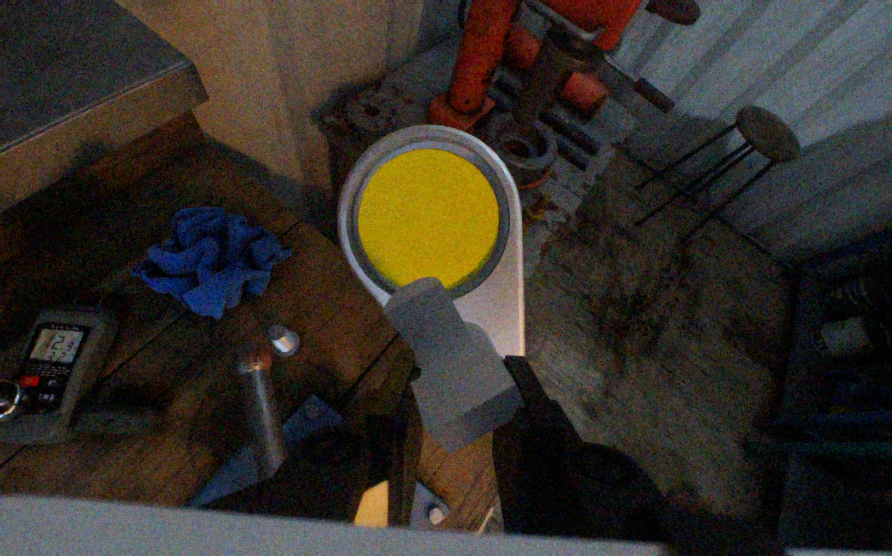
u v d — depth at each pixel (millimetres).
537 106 580
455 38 887
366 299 446
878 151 1453
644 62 1758
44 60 190
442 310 76
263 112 575
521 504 62
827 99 1457
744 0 1412
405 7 741
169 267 371
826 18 1306
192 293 351
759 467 1463
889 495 1317
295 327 412
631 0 408
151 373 360
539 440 59
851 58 1340
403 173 140
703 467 1408
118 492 314
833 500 1248
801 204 1769
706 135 1822
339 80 708
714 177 1785
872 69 1315
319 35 606
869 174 1541
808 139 1572
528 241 670
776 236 1972
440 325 79
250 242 430
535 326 1504
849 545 1187
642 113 1953
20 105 175
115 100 192
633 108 1948
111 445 327
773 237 1986
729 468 1431
